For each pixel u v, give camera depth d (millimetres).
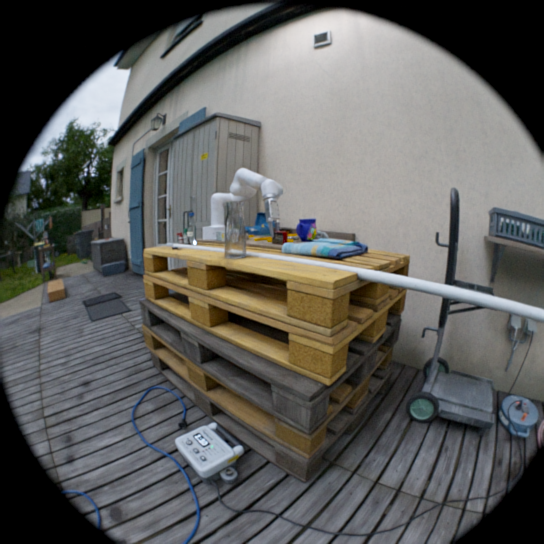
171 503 644
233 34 1612
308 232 1365
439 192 1240
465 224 1188
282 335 1021
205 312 1008
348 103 1409
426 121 1139
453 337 1368
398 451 908
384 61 1122
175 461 834
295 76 1571
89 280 3769
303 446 760
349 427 1026
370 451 958
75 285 3454
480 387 1083
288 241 1376
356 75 1289
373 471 826
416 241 1412
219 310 1035
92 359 1491
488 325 1203
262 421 916
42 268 3655
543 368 945
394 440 976
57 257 7806
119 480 673
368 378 1063
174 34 2587
